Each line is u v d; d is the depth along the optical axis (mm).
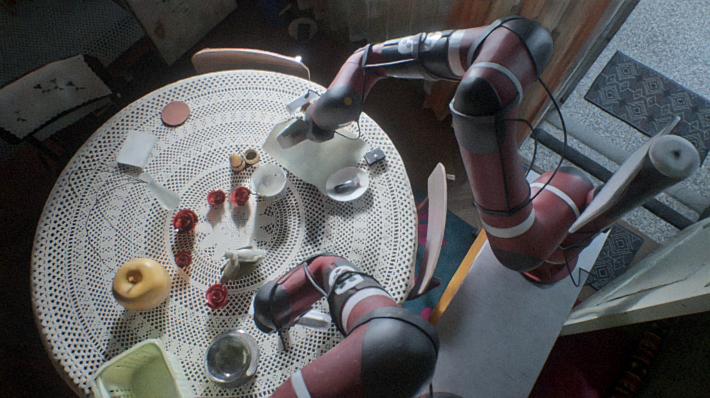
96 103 1702
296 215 1310
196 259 1264
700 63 2439
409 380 501
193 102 1452
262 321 878
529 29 732
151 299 1125
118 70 1939
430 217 1424
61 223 1300
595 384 1841
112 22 1820
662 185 771
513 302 1257
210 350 1138
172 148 1393
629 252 2045
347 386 497
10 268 2022
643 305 1247
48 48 1779
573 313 1826
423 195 2147
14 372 1476
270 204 1323
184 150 1390
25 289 1987
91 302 1218
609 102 2340
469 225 2094
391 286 1229
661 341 1854
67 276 1244
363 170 1340
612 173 2187
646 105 2333
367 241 1283
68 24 1818
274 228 1296
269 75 1481
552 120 2296
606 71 2412
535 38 726
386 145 1388
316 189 1342
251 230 1293
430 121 2304
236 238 1285
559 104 2275
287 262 1260
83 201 1326
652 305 1193
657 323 1874
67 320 1200
